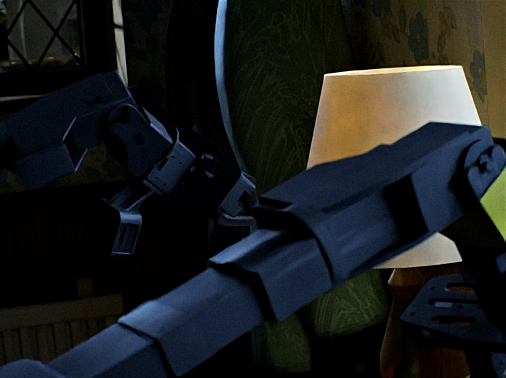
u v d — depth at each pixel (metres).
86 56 2.332
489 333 0.594
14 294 2.097
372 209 0.522
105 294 2.150
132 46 2.111
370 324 1.481
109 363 0.451
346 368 1.616
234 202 0.949
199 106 1.894
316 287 0.497
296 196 0.535
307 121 1.493
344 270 0.513
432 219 0.533
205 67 1.897
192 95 1.899
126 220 0.946
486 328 0.599
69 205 2.097
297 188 0.545
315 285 0.497
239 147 1.543
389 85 0.990
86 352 0.471
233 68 1.535
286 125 1.508
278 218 0.521
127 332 0.477
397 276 1.075
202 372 2.225
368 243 0.523
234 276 0.494
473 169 0.537
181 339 0.463
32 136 0.875
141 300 2.172
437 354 1.081
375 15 1.524
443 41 1.326
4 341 2.010
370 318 1.481
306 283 0.494
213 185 0.954
